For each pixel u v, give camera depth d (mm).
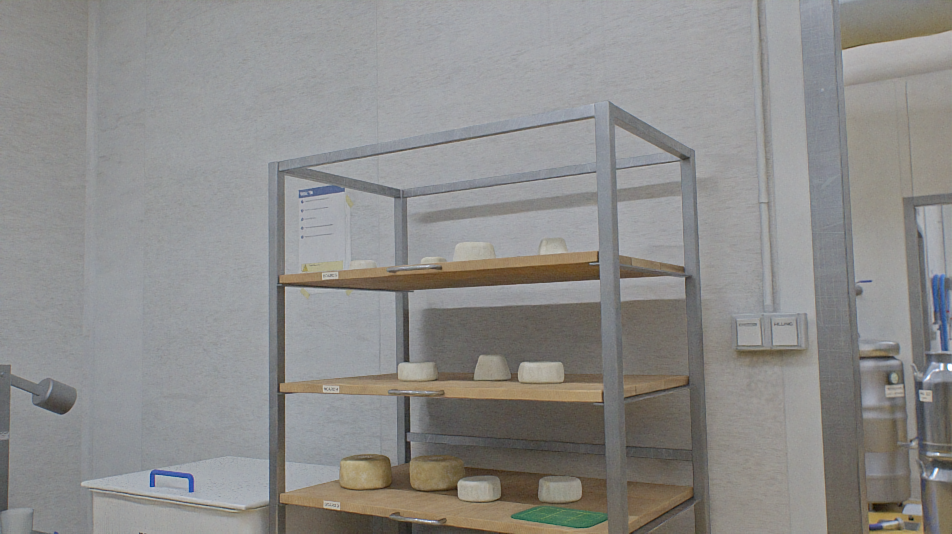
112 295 3306
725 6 1998
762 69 1941
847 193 1879
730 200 1966
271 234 1970
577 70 2210
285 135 2811
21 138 3180
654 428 2039
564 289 2196
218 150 2998
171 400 3068
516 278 1928
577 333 2168
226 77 2995
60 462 3236
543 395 1549
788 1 1917
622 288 2106
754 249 1929
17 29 3191
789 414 1867
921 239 7244
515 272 1730
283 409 1947
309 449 2672
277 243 1962
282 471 1932
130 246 3258
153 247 3177
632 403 2074
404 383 1820
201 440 2964
